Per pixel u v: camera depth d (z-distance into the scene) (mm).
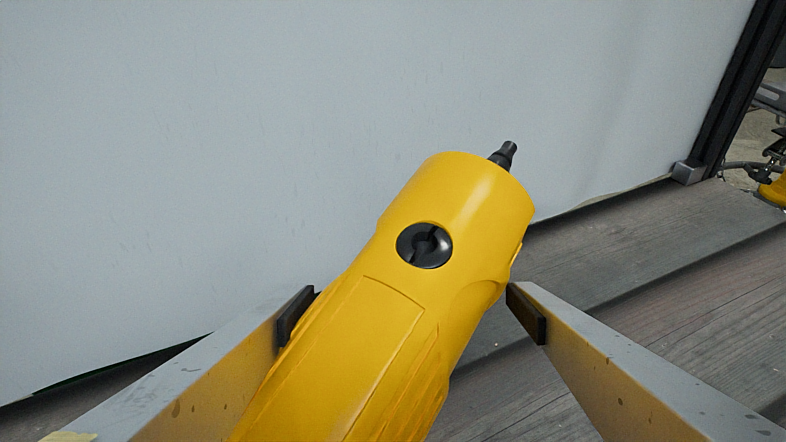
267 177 387
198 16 300
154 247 369
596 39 460
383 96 391
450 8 373
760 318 459
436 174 126
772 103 944
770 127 2565
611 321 456
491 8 392
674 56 532
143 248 365
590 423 373
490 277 115
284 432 87
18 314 353
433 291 105
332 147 397
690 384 59
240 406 80
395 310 101
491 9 392
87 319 380
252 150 367
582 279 502
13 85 273
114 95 299
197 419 63
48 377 394
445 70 403
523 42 429
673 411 53
